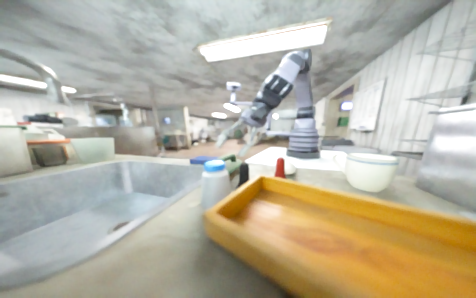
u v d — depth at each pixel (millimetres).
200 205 236
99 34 1147
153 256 141
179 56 1491
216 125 10364
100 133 1802
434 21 943
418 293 101
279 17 975
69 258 137
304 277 92
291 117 8968
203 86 2527
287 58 319
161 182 534
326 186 314
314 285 89
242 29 1090
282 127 10007
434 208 226
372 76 1574
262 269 118
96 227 378
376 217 173
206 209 224
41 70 237
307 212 196
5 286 112
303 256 132
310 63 404
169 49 1361
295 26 1036
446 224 140
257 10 917
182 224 188
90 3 864
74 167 474
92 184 479
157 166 528
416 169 1010
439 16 914
